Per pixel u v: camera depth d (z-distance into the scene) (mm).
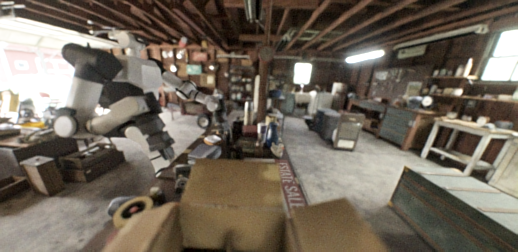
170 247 303
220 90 6136
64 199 1299
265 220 340
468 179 1131
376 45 4324
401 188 1333
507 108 1866
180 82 960
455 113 2220
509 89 1854
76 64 487
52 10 2881
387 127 3136
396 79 3509
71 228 1052
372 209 1397
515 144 1457
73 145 1863
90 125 490
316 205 319
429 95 2811
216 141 1048
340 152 2603
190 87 959
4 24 2919
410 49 3219
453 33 1875
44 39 4041
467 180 1117
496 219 757
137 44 712
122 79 633
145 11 2778
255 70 5809
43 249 895
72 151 1854
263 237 358
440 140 2583
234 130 1340
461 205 905
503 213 796
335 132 2772
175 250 326
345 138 2580
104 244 396
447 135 2484
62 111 473
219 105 923
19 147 1455
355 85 5115
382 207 1424
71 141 1838
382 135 3251
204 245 373
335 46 5140
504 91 1899
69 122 464
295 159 2290
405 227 1214
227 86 5978
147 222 303
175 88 951
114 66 564
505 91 1890
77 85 486
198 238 366
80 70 486
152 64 780
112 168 1813
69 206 1234
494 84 1952
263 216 337
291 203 558
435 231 1033
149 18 4320
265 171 406
